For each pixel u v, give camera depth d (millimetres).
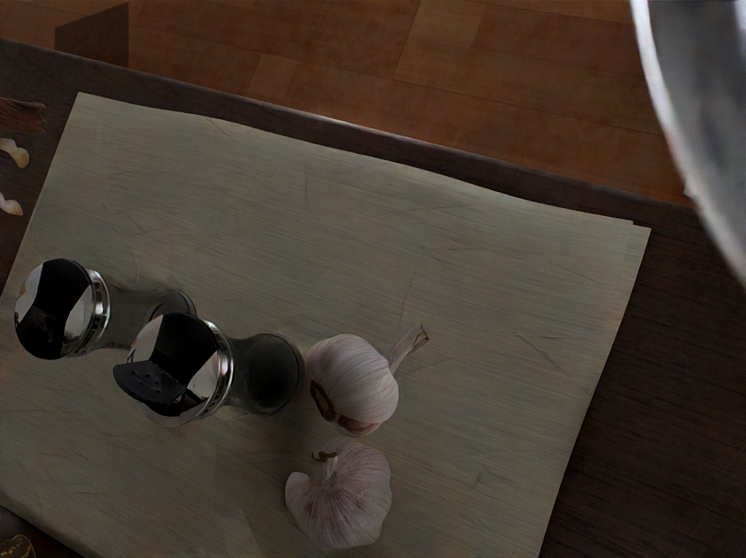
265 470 384
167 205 446
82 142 485
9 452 457
